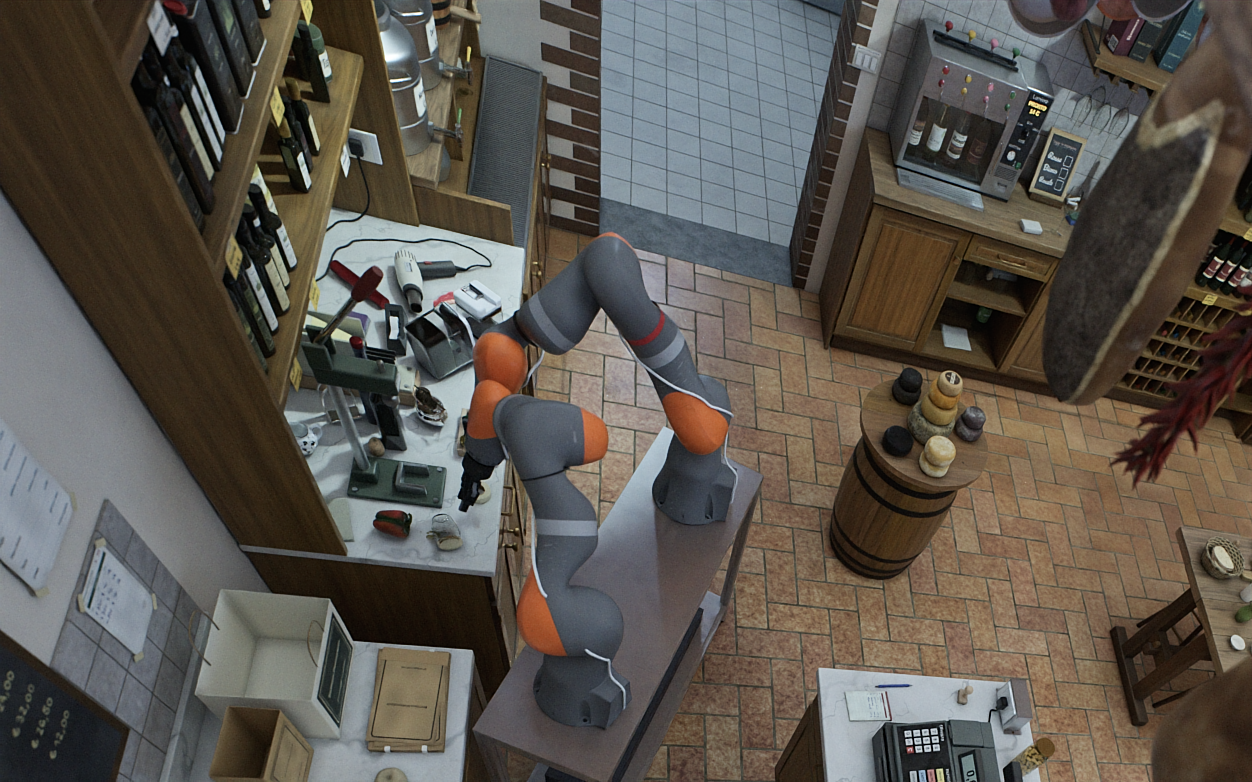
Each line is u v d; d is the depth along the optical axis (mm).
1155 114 936
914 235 3763
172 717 1731
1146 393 5024
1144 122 957
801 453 3987
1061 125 3781
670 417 2110
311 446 2141
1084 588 4302
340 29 2101
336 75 2098
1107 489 4693
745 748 3262
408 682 2004
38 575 1312
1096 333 1059
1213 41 863
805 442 4025
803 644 3551
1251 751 758
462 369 2443
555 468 1653
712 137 4714
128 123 1151
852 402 4250
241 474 1797
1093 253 1032
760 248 4477
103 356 1479
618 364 3811
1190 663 3685
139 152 1187
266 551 2052
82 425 1426
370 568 2171
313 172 1952
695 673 3315
